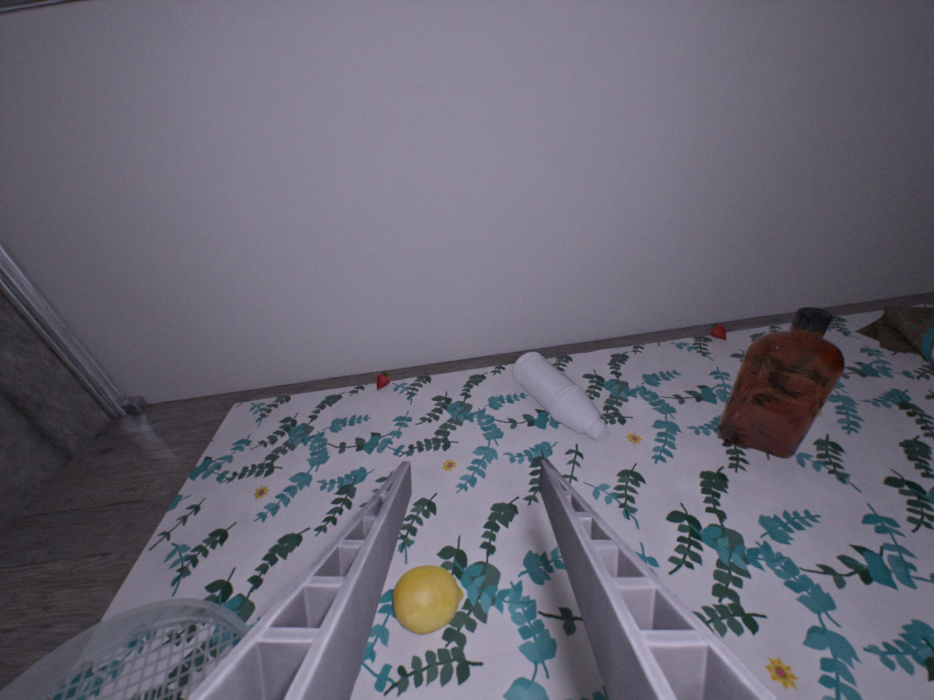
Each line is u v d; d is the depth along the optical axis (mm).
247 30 465
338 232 615
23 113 489
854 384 599
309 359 749
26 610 445
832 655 329
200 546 492
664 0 485
